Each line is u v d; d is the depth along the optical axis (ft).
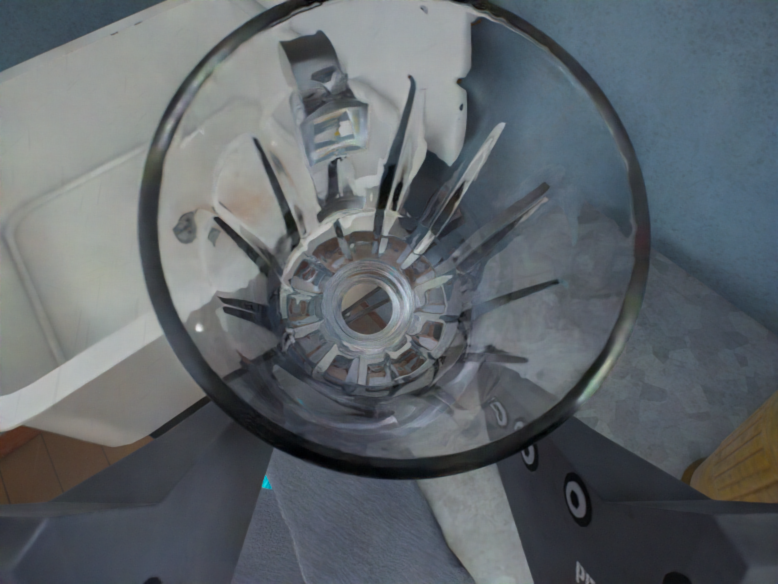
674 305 1.190
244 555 0.937
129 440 1.628
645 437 1.028
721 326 1.151
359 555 0.912
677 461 0.997
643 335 1.154
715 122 1.041
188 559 0.257
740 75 0.949
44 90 2.049
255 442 0.342
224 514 0.298
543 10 1.226
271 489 1.000
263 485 1.005
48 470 3.804
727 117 1.015
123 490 0.236
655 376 1.098
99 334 1.875
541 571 0.303
